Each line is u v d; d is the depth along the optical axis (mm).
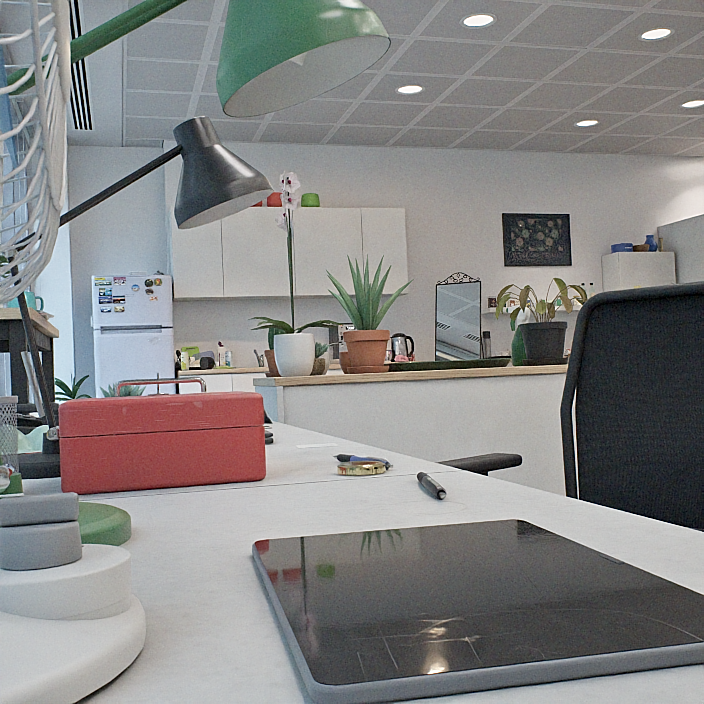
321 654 298
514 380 2525
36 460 988
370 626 328
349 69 685
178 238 6789
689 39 5349
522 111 6720
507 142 7637
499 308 2736
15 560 322
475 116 6800
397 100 6309
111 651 297
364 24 585
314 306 7389
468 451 2478
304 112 6502
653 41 5356
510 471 2512
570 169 8108
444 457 2458
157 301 6543
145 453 821
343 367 2671
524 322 2840
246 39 579
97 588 318
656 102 6635
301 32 565
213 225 6868
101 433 811
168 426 828
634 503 1583
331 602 364
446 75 5810
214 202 1049
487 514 607
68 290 6808
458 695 275
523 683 280
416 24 4932
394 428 2420
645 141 7804
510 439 2515
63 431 804
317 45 565
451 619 332
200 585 436
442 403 2462
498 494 699
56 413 1652
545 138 7557
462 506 647
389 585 389
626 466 1595
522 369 2525
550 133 7399
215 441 840
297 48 565
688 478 1507
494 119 6905
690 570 423
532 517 588
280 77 691
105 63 5320
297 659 303
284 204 2283
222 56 602
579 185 8128
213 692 287
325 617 342
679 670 289
